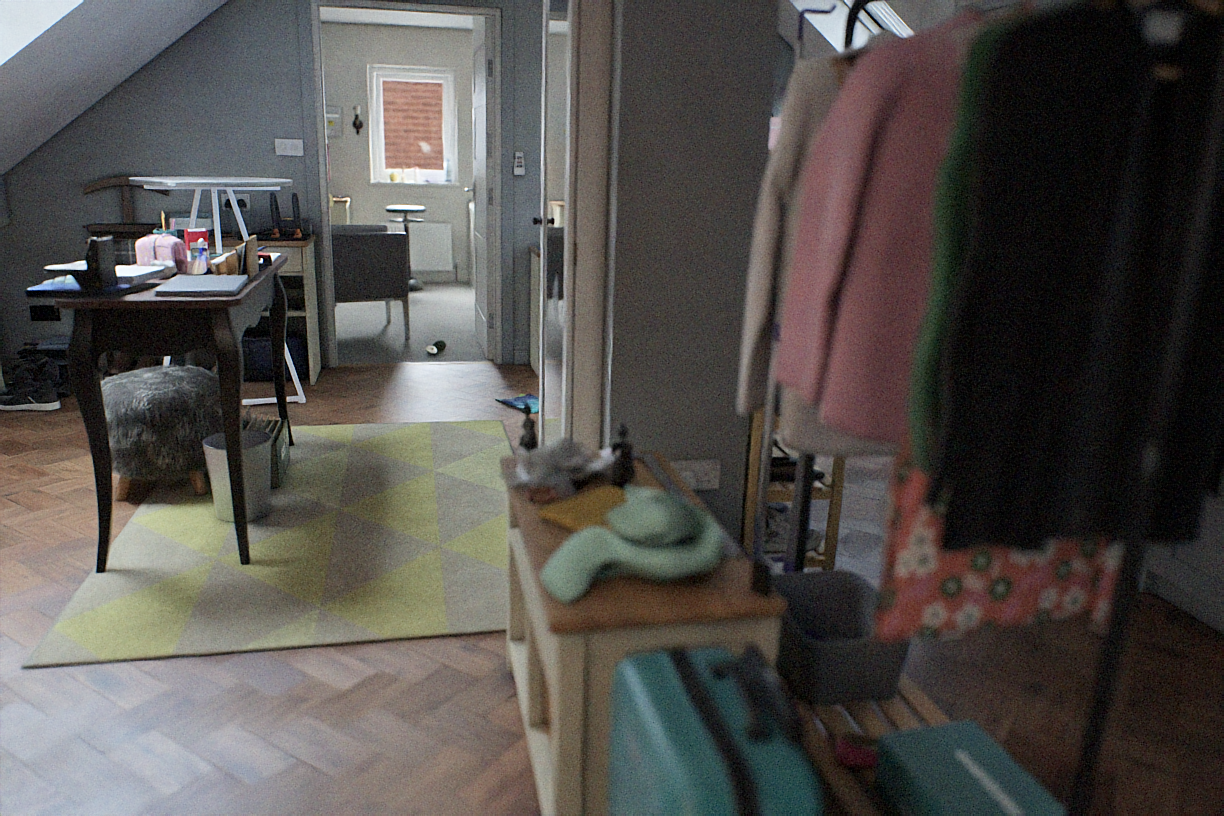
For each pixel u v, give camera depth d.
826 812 1.795
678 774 1.087
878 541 3.099
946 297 1.126
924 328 1.158
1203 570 2.557
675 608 1.438
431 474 3.586
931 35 1.284
